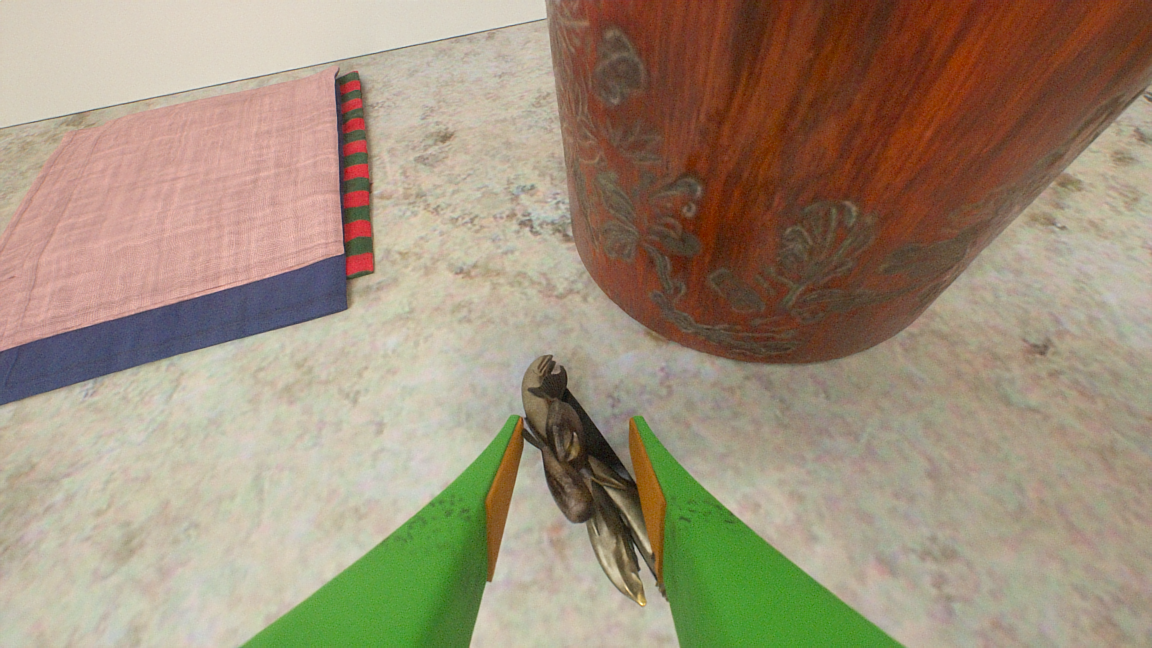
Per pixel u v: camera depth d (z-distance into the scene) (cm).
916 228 10.9
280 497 15.7
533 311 19.3
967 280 18.4
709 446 15.6
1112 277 18.0
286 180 23.5
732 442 15.6
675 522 8.7
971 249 12.6
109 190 24.2
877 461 14.9
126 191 24.1
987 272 18.6
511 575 13.9
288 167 24.1
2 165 28.8
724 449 15.5
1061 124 8.9
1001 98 8.1
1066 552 13.1
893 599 12.8
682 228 12.8
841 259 11.8
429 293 20.3
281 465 16.4
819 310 13.8
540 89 28.8
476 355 18.3
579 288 19.8
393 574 6.9
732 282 13.6
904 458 14.8
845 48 7.7
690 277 14.2
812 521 14.0
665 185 12.0
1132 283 17.8
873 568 13.2
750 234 11.8
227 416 17.6
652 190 12.4
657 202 12.6
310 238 21.5
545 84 29.1
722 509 8.9
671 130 10.6
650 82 10.1
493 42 32.7
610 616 13.1
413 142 26.7
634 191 13.1
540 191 23.4
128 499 16.1
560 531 14.4
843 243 11.4
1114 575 12.7
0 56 28.2
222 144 25.8
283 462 16.4
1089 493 13.9
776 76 8.5
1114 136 22.4
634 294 17.0
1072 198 20.4
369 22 31.5
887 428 15.4
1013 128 8.7
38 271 21.4
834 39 7.7
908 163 9.3
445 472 15.8
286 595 14.0
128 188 24.2
